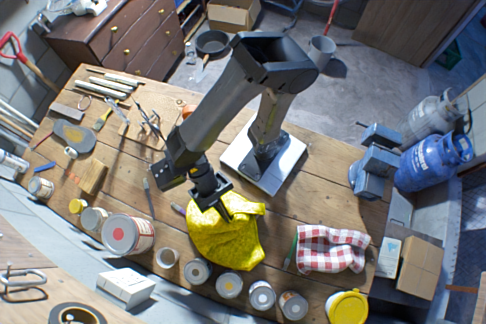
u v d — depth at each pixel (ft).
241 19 6.004
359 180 2.104
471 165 3.558
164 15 4.503
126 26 3.596
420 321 3.189
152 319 1.078
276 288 1.917
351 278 1.935
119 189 2.200
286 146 2.317
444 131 3.934
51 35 2.928
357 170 2.233
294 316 1.621
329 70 6.276
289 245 2.049
